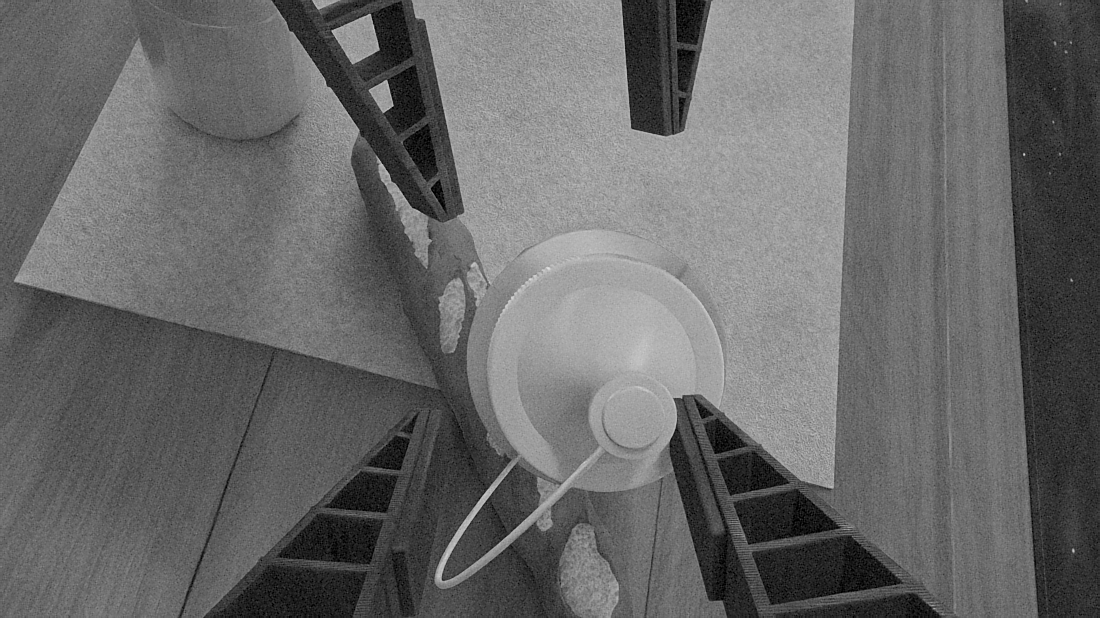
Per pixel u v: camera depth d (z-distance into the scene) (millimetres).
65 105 309
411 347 319
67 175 301
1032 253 462
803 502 92
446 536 302
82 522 266
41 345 279
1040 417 422
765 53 441
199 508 278
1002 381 423
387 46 116
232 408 293
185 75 275
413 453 104
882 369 399
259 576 83
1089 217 490
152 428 282
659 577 325
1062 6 555
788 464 359
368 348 313
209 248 305
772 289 389
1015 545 390
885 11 493
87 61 318
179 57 266
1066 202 487
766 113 426
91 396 279
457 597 297
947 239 445
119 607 262
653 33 141
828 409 376
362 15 104
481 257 342
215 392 292
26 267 283
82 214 295
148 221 301
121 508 271
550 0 403
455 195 123
